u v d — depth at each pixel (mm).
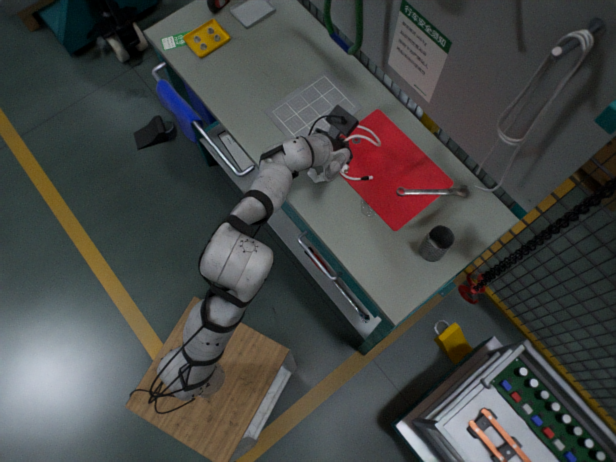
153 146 2437
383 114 1447
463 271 2071
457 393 1647
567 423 1460
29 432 2001
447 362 2088
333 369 2080
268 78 1495
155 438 1992
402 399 2039
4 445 1985
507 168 1149
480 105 1178
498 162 1259
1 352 2107
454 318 2150
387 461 1961
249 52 1528
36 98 2532
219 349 948
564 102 966
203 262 776
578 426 1457
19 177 2383
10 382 2066
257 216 891
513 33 963
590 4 798
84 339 2125
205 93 1478
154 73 1565
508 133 1159
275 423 2009
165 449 1979
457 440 1457
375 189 1367
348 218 1343
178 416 1336
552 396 1526
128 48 2434
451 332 2041
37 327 2142
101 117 2493
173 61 1517
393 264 1300
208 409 1342
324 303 2174
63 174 2387
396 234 1328
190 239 2275
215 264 771
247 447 1650
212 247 772
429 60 1230
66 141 2448
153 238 2277
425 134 1429
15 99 2530
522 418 1591
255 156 1407
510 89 1064
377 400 2038
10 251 2258
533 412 1511
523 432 1464
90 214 2317
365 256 1307
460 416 1479
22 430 2004
